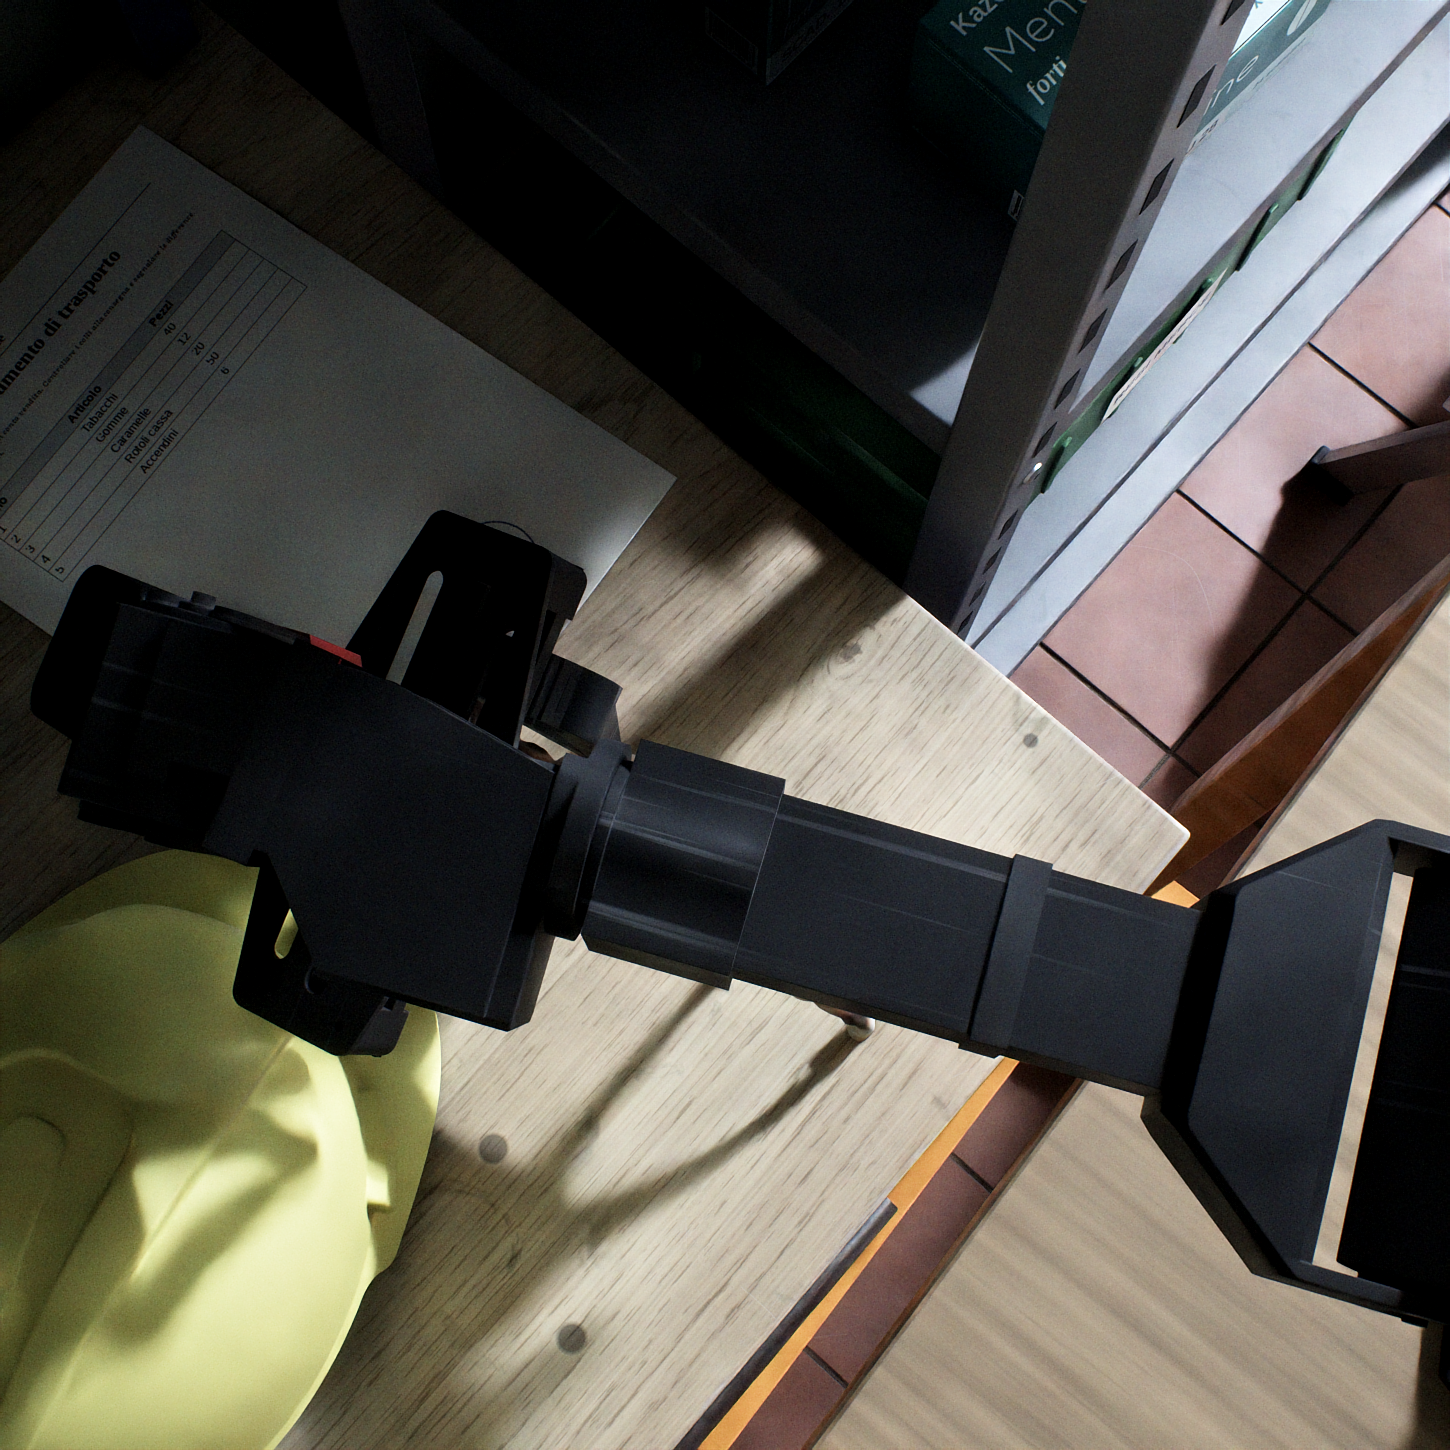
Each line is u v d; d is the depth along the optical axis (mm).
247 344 863
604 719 576
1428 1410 731
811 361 1225
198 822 429
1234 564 1805
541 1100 786
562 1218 775
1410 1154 415
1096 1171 750
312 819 425
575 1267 770
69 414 853
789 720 828
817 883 431
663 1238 774
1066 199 610
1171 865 1440
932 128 836
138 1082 630
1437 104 1295
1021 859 432
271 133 891
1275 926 423
